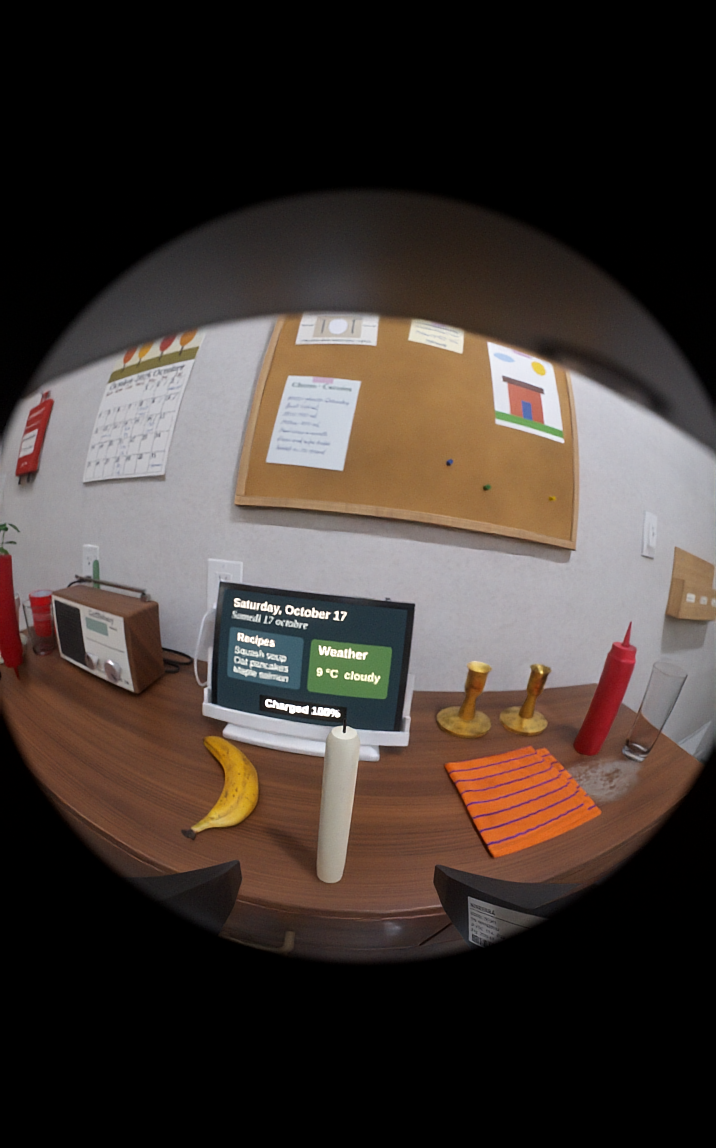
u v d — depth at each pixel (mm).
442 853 191
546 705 489
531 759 328
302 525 518
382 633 382
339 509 498
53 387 426
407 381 473
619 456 504
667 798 155
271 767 303
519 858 166
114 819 137
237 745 329
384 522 520
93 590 397
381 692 372
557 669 567
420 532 523
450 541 526
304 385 470
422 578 534
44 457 464
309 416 479
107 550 513
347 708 367
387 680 375
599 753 310
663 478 510
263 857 169
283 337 453
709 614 511
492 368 467
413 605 389
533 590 541
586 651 564
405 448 491
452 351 463
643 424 489
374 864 180
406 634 384
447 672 559
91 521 502
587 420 493
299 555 525
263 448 486
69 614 331
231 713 351
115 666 325
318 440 485
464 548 528
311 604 383
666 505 520
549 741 371
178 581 526
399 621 385
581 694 520
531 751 347
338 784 135
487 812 239
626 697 594
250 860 161
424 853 193
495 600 542
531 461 495
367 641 380
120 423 467
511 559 532
